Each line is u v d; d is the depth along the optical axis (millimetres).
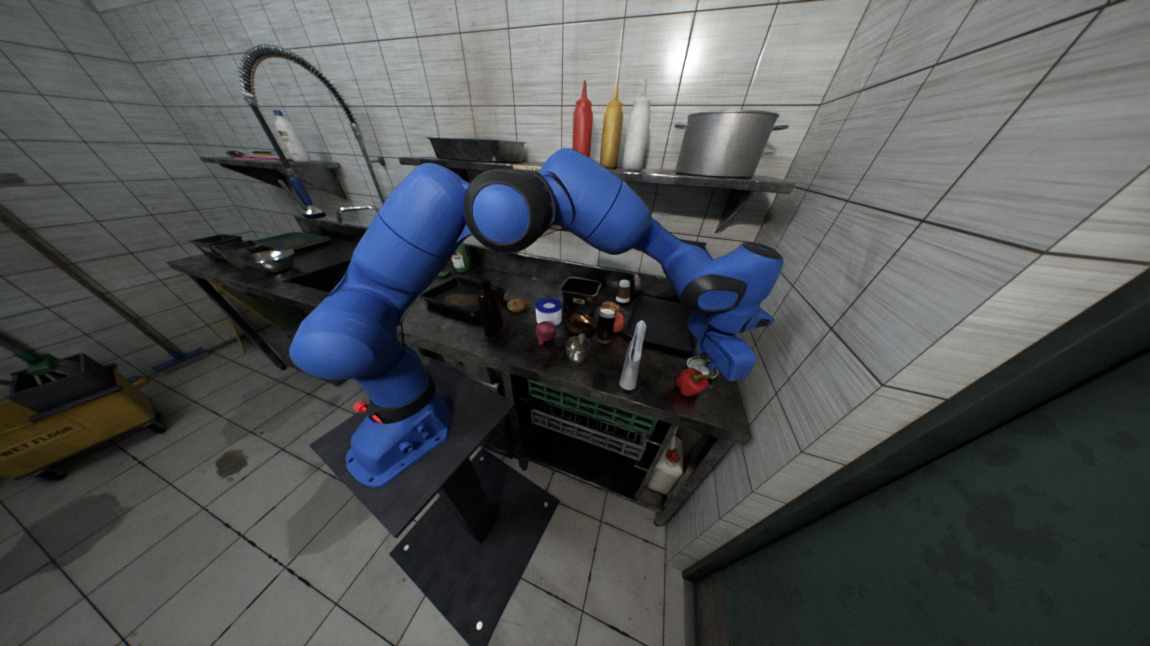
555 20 782
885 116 463
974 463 323
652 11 707
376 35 971
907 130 411
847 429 413
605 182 349
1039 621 254
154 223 1648
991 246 275
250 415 1545
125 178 1527
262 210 1859
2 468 1081
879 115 478
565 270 1253
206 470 1283
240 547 1048
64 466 1273
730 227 932
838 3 603
